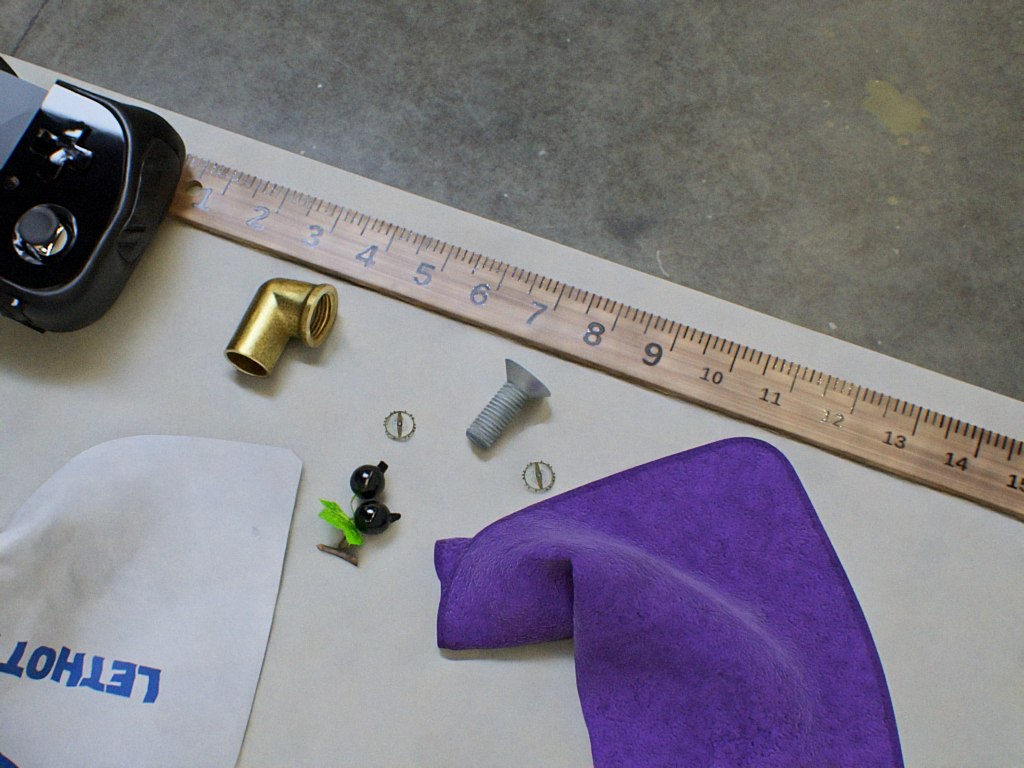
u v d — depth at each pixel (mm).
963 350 1446
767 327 604
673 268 1484
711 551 564
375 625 555
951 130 1548
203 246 621
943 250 1491
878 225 1503
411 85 1575
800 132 1548
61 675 531
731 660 526
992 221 1504
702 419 588
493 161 1536
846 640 550
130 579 548
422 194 1520
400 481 578
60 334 605
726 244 1495
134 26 1608
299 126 1555
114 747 534
